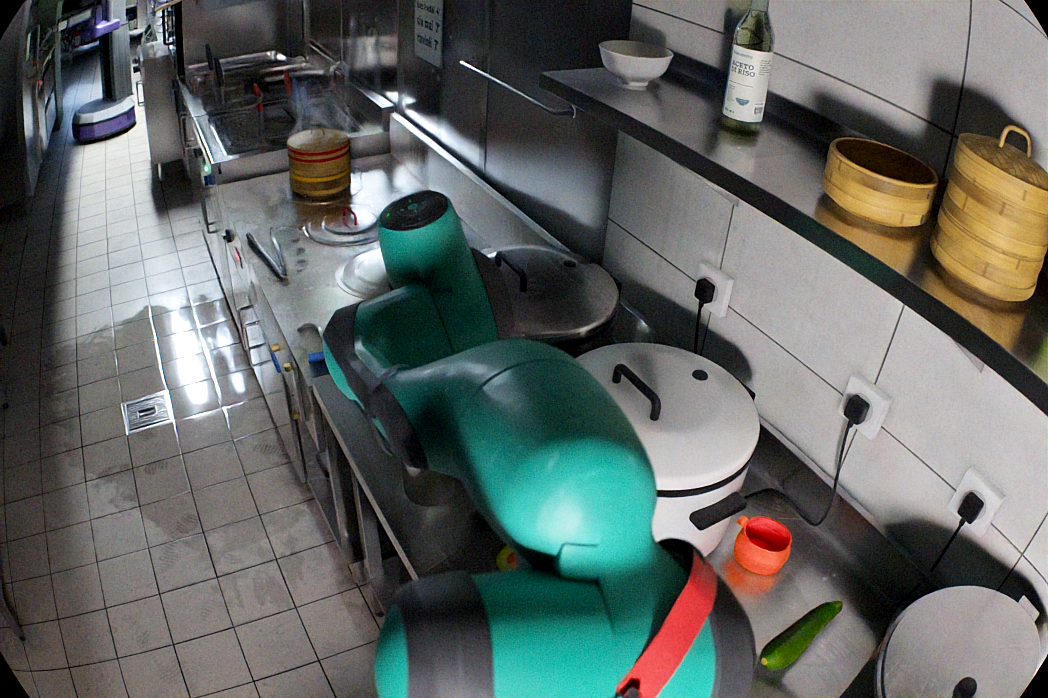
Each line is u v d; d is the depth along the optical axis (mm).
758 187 893
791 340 1294
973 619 803
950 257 724
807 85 1104
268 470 2476
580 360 1260
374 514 1789
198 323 3161
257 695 1771
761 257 1310
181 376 2851
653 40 1400
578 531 382
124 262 3572
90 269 3502
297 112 2804
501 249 1531
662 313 1617
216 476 2427
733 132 1063
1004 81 771
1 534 2024
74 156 4876
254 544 2207
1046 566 847
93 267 3520
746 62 998
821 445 1284
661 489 1063
